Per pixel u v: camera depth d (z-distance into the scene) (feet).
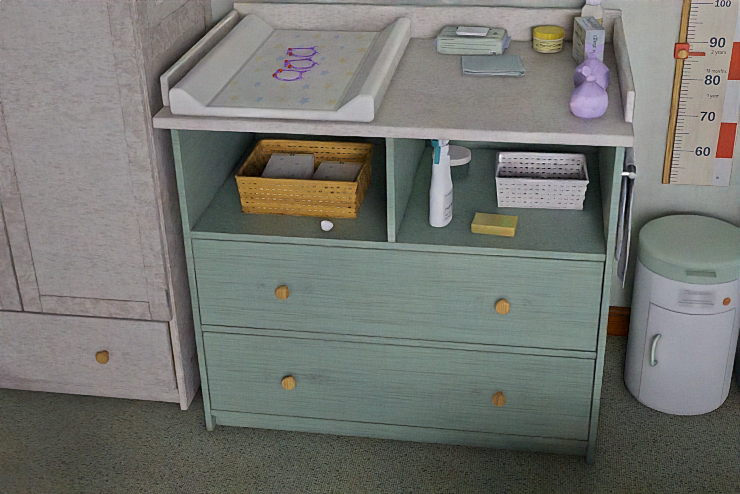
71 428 8.954
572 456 8.466
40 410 9.197
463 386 8.226
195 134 7.986
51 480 8.349
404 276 7.849
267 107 7.248
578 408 8.143
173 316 8.701
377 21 8.916
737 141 9.030
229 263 8.054
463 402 8.298
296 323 8.211
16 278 8.729
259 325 8.279
